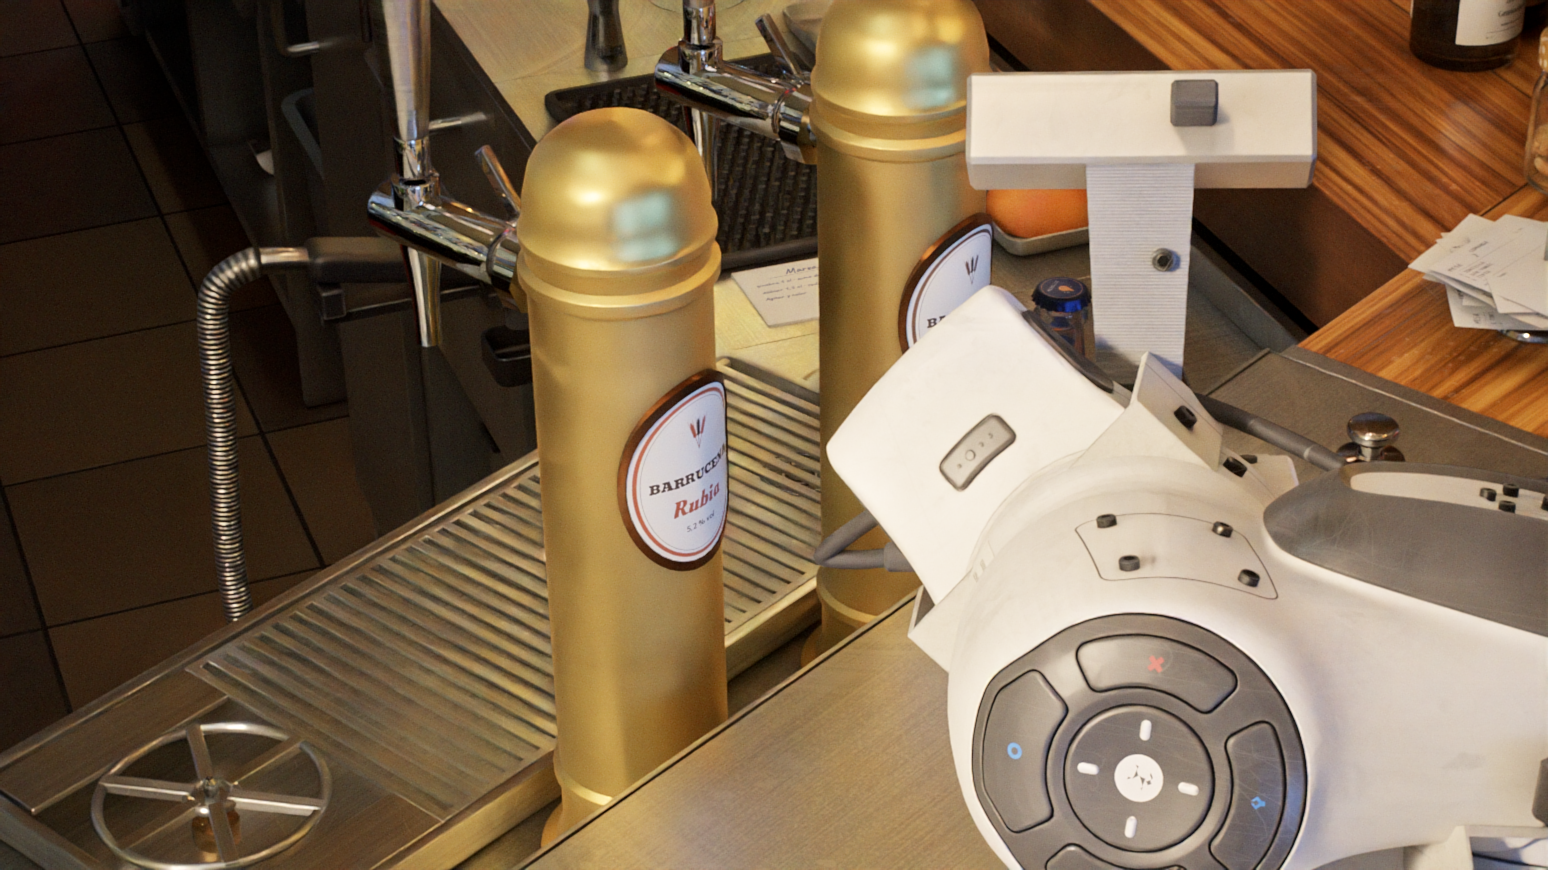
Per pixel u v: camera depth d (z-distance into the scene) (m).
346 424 3.526
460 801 1.458
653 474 1.307
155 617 3.191
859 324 1.443
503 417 2.463
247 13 3.304
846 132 1.394
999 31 2.206
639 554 1.331
